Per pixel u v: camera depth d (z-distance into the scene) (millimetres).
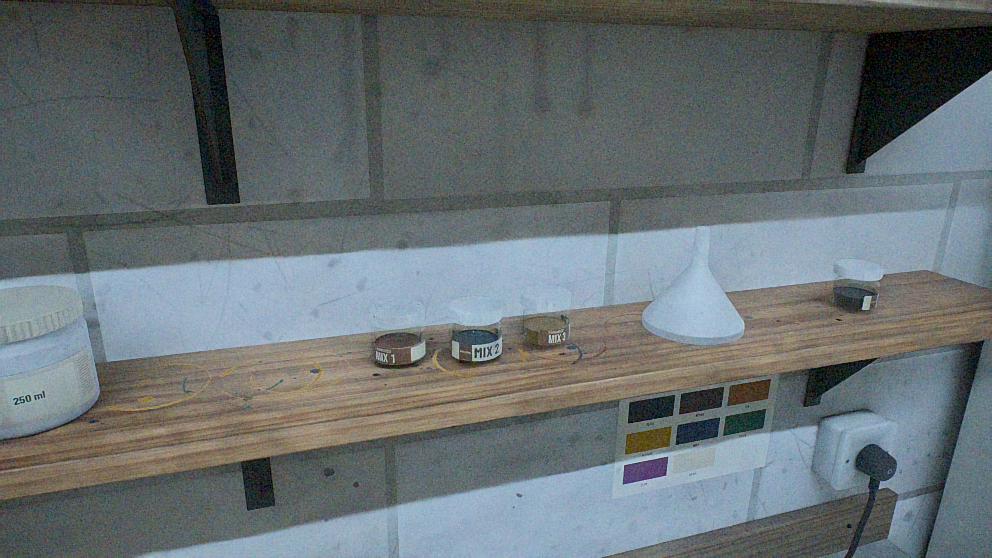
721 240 666
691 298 558
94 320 499
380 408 430
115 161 470
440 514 656
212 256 511
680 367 503
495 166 563
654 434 713
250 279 525
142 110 465
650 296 658
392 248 555
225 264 515
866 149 671
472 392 449
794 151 662
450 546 672
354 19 493
